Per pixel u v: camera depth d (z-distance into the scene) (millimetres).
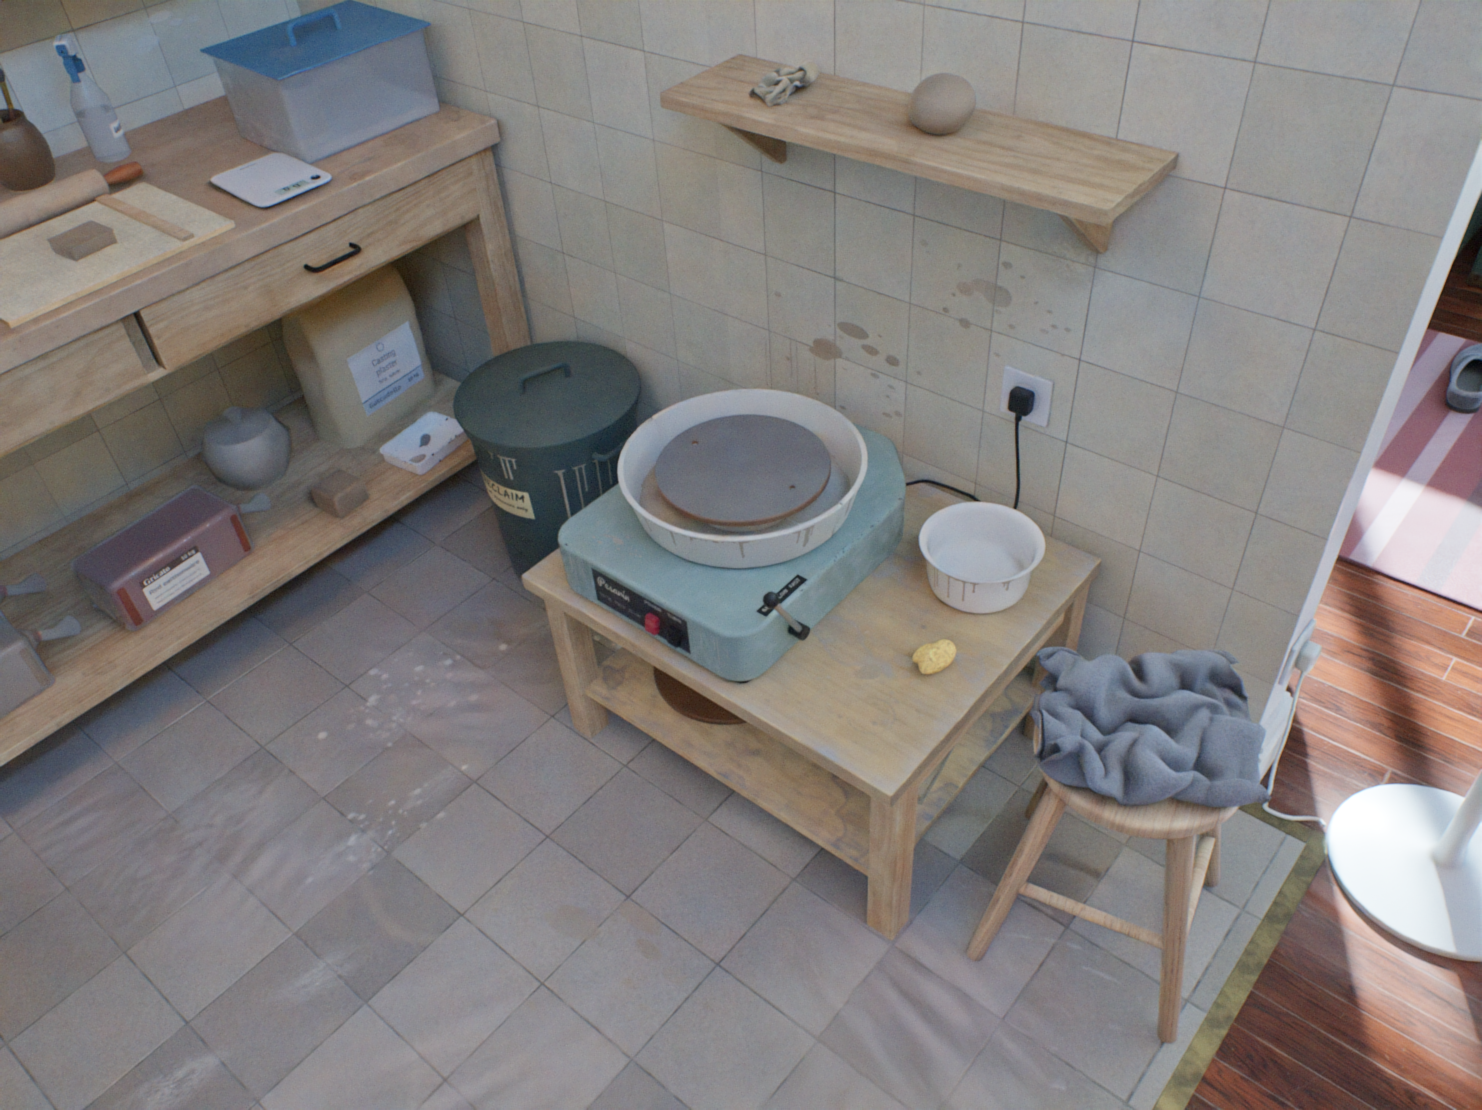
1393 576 2420
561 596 1936
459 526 2760
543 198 2379
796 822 1916
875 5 1645
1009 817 2060
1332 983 1801
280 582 2428
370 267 2242
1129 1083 1711
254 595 2392
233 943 1985
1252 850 1979
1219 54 1386
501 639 2473
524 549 2466
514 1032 1833
